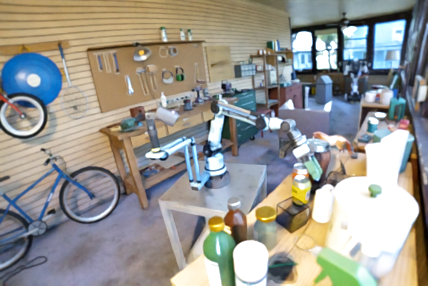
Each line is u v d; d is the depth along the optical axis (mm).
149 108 2677
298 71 7596
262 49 4205
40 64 1672
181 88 2935
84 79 2054
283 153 789
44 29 1684
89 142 2219
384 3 3944
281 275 494
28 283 1368
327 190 639
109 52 2150
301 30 6939
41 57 1681
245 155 3210
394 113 1422
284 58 4577
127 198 2473
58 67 1845
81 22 1895
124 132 1930
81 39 1941
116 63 2190
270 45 4227
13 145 1689
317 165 731
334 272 251
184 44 2822
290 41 5056
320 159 806
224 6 3241
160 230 1884
